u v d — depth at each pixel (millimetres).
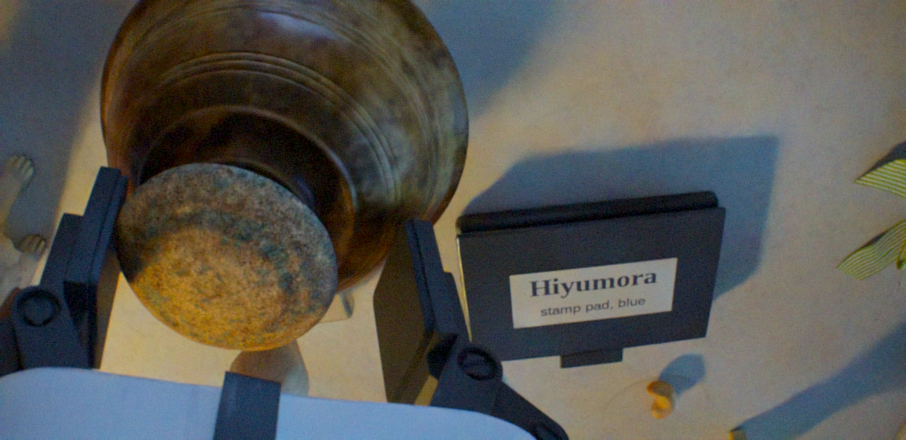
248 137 150
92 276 121
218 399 98
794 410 371
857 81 248
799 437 389
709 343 332
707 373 345
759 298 315
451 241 289
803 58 242
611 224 266
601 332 300
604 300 289
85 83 239
